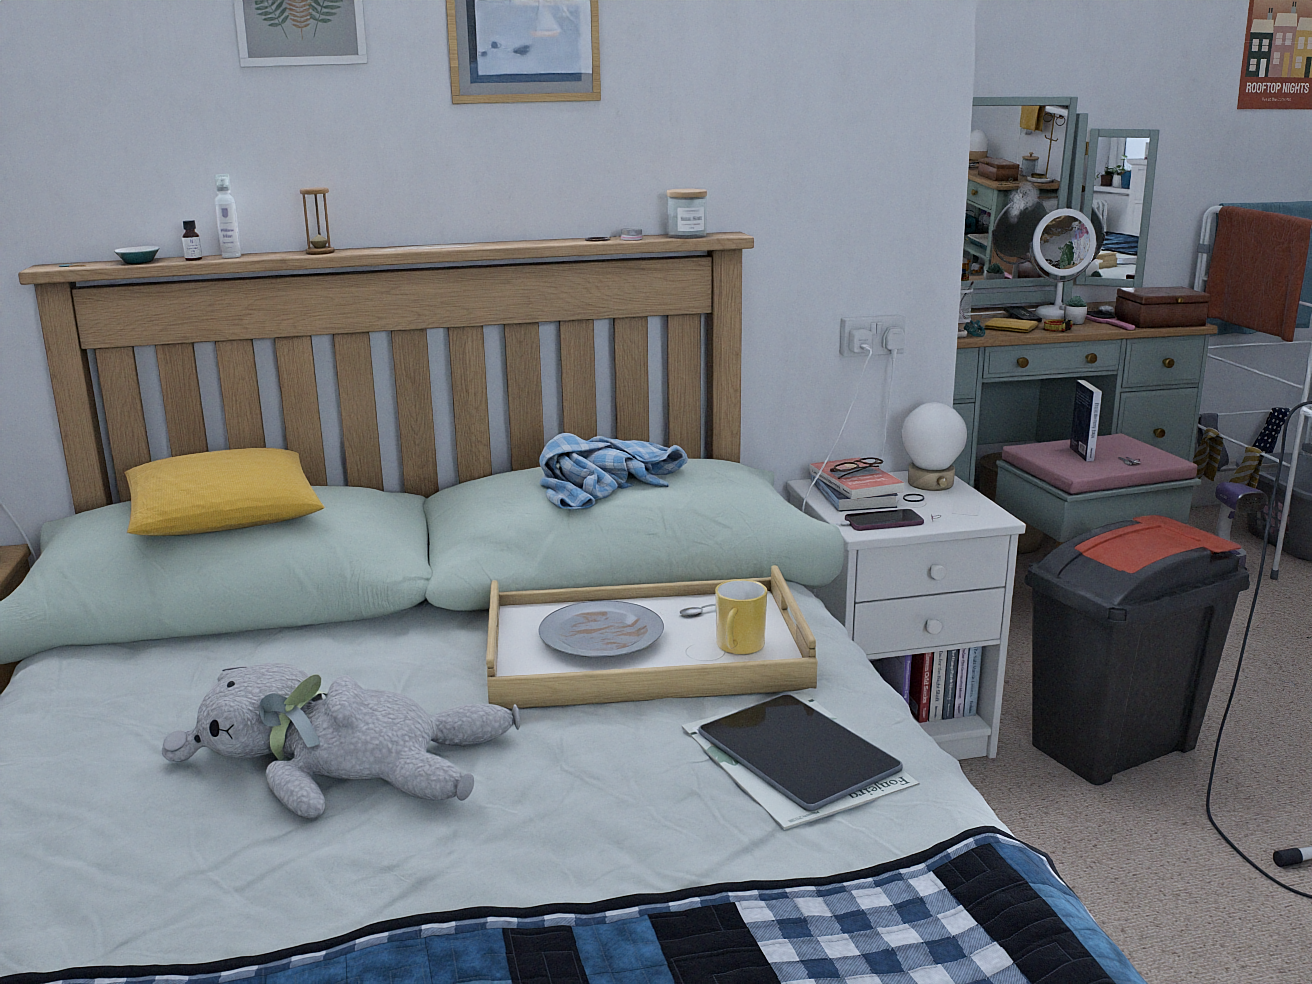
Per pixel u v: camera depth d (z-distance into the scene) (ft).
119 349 7.465
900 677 8.459
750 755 5.194
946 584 7.974
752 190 8.173
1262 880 7.132
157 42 7.111
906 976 3.891
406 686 5.957
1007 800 8.036
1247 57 11.905
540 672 5.854
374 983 3.889
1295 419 13.487
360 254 7.386
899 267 8.578
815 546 6.997
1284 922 6.759
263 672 5.366
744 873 4.487
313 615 6.518
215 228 7.533
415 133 7.598
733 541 6.930
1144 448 10.662
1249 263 11.451
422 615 6.740
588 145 7.848
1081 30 11.463
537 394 8.130
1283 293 11.024
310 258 7.327
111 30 7.035
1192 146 12.107
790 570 6.986
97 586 6.321
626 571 6.792
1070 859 7.397
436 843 4.688
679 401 8.358
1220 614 8.132
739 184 8.141
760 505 7.148
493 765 5.236
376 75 7.435
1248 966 6.426
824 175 8.242
